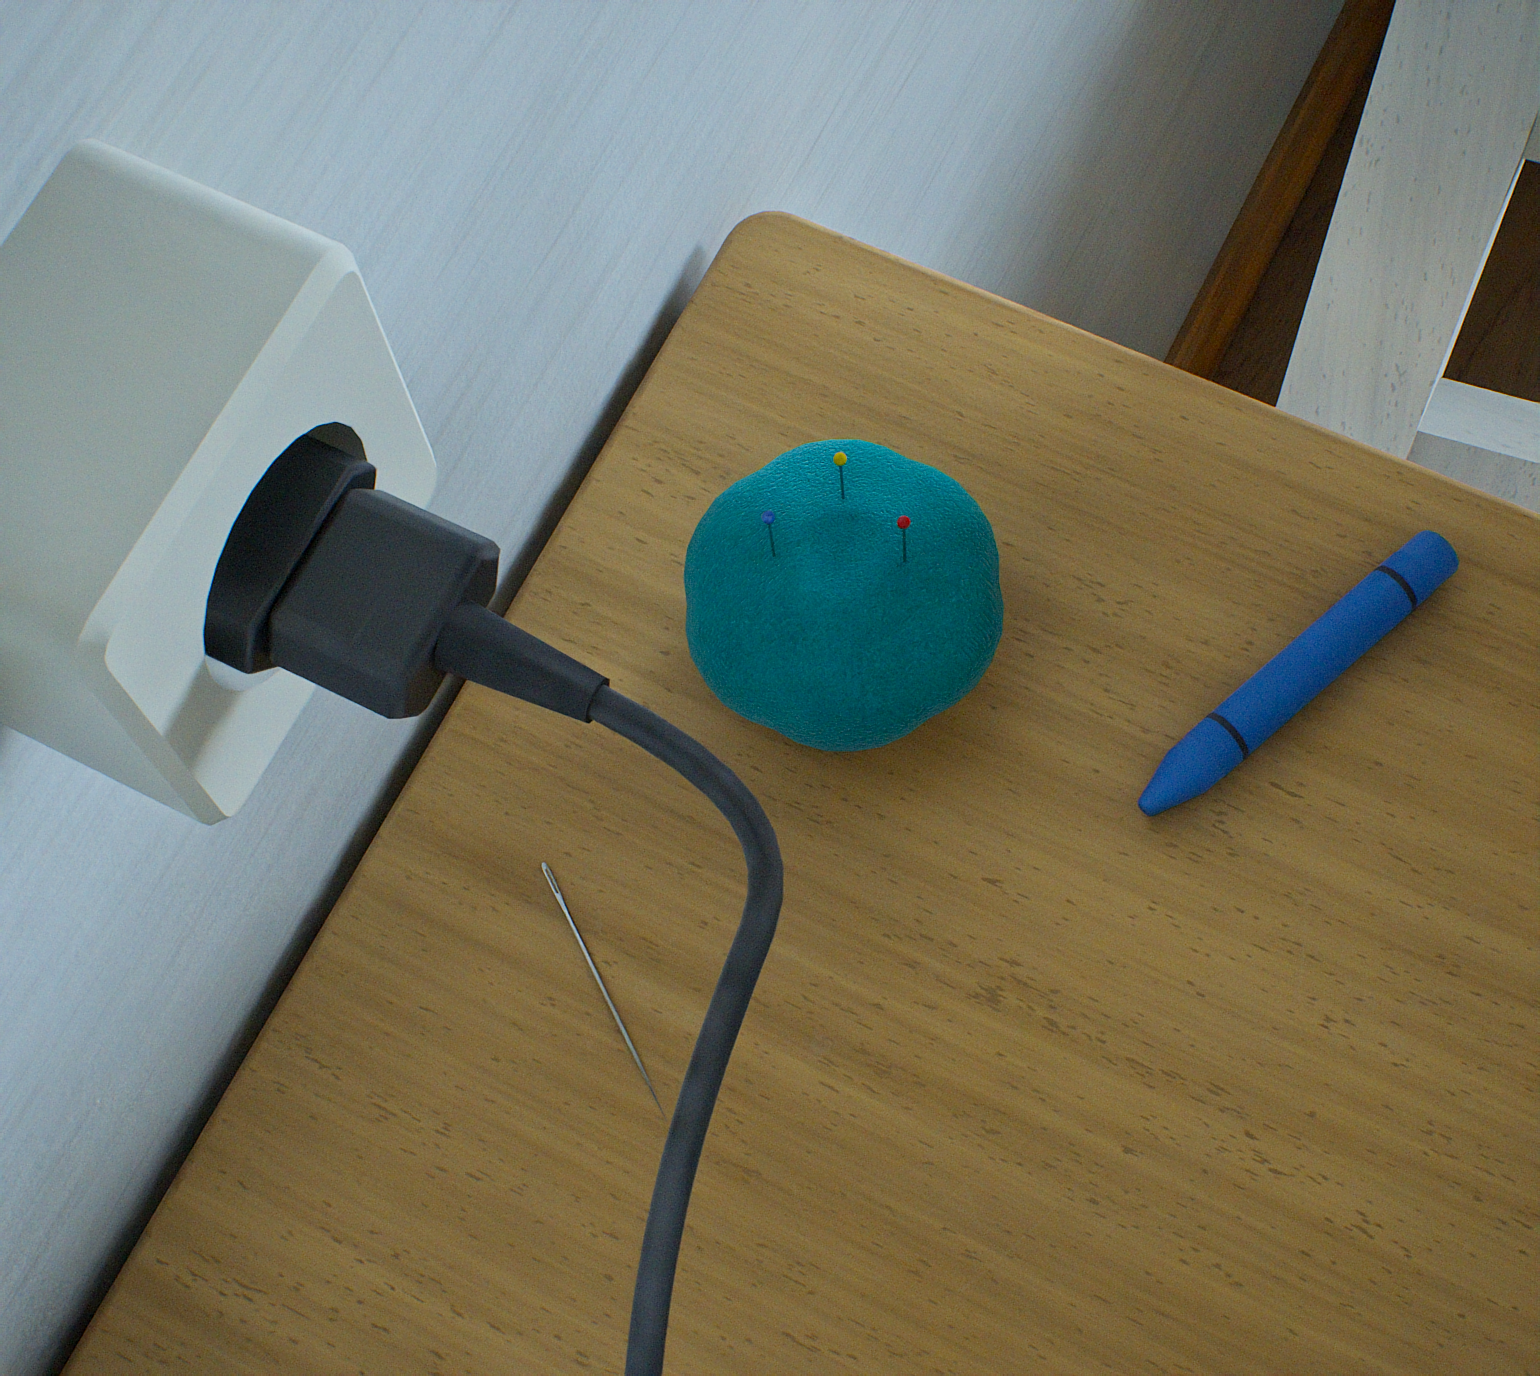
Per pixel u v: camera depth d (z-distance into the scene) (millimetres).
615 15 469
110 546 301
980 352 545
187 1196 487
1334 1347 460
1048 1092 482
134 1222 495
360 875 510
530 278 483
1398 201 540
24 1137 433
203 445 306
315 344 317
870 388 544
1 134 309
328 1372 472
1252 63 1188
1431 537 508
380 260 420
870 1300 469
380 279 423
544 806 512
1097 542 526
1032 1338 464
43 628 299
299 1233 482
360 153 398
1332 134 1434
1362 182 540
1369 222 549
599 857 507
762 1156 481
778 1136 483
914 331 549
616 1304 473
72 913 415
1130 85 942
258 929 492
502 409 498
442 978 500
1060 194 906
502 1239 479
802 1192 478
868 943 496
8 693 335
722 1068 312
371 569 326
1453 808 498
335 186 395
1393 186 537
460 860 509
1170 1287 466
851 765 511
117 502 303
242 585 327
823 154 624
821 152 622
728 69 537
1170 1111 479
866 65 626
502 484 514
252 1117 492
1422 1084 477
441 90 415
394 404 347
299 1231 482
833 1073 486
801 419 542
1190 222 1213
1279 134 1373
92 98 324
